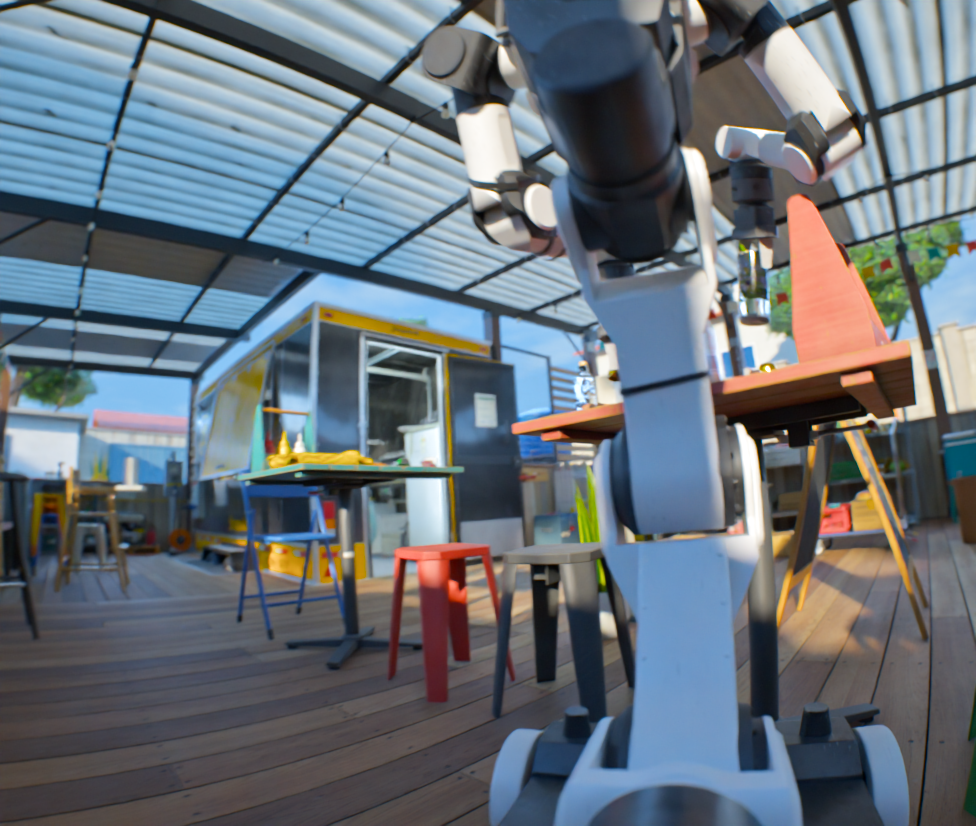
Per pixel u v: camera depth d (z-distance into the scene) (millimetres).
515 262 4973
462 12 2013
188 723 1104
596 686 1134
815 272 720
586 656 1156
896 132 2949
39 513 3438
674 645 496
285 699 1346
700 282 568
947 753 666
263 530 4572
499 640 1297
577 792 360
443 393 5035
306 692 1418
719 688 448
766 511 963
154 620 2257
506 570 1325
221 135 2697
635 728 443
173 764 877
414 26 2149
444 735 1127
